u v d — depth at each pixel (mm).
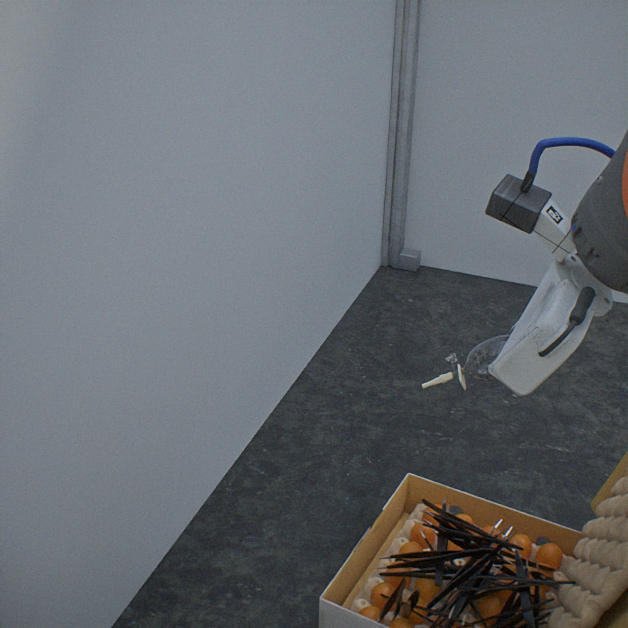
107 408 795
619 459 1167
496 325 1520
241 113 953
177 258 875
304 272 1280
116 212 744
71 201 675
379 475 1133
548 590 908
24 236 625
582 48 1425
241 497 1087
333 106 1257
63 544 761
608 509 837
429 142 1617
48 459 713
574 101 1473
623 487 817
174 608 913
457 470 1144
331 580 958
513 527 982
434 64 1541
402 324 1517
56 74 621
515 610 771
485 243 1669
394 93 1557
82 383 744
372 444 1195
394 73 1539
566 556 949
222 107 903
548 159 1541
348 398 1300
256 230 1066
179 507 1001
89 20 646
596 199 589
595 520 863
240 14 898
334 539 1020
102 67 677
